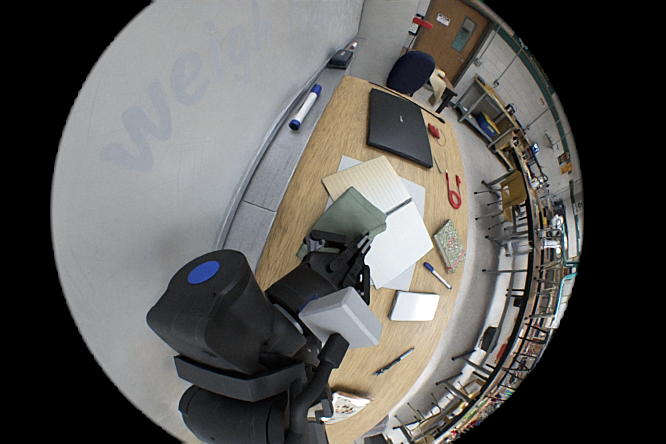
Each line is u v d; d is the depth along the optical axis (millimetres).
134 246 50
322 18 130
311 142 385
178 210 93
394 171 364
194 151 92
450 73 1157
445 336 807
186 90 56
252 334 62
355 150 382
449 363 674
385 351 251
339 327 62
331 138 390
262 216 185
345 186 348
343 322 60
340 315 60
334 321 62
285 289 117
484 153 1449
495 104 756
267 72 127
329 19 148
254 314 67
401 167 375
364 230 245
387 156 382
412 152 365
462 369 577
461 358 601
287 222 330
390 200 342
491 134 1271
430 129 416
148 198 60
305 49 164
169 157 70
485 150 1480
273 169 202
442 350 757
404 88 738
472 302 884
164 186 73
